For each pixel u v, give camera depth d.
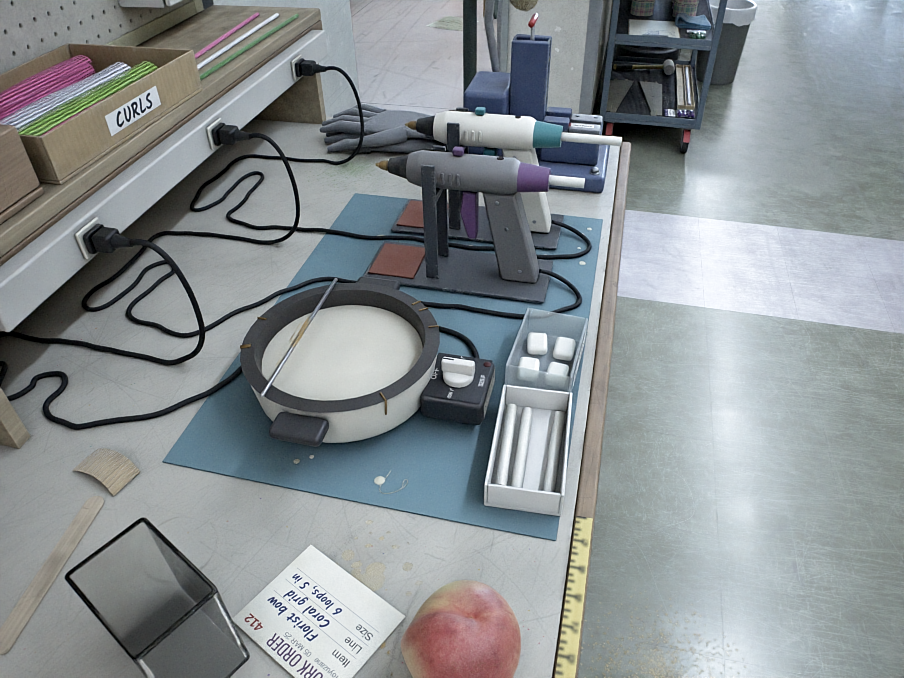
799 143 3.244
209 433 0.665
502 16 2.814
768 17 4.928
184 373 0.735
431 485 0.613
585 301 0.817
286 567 0.554
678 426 1.864
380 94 3.803
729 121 3.450
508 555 0.559
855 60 4.188
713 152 3.173
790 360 2.059
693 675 1.348
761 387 1.973
